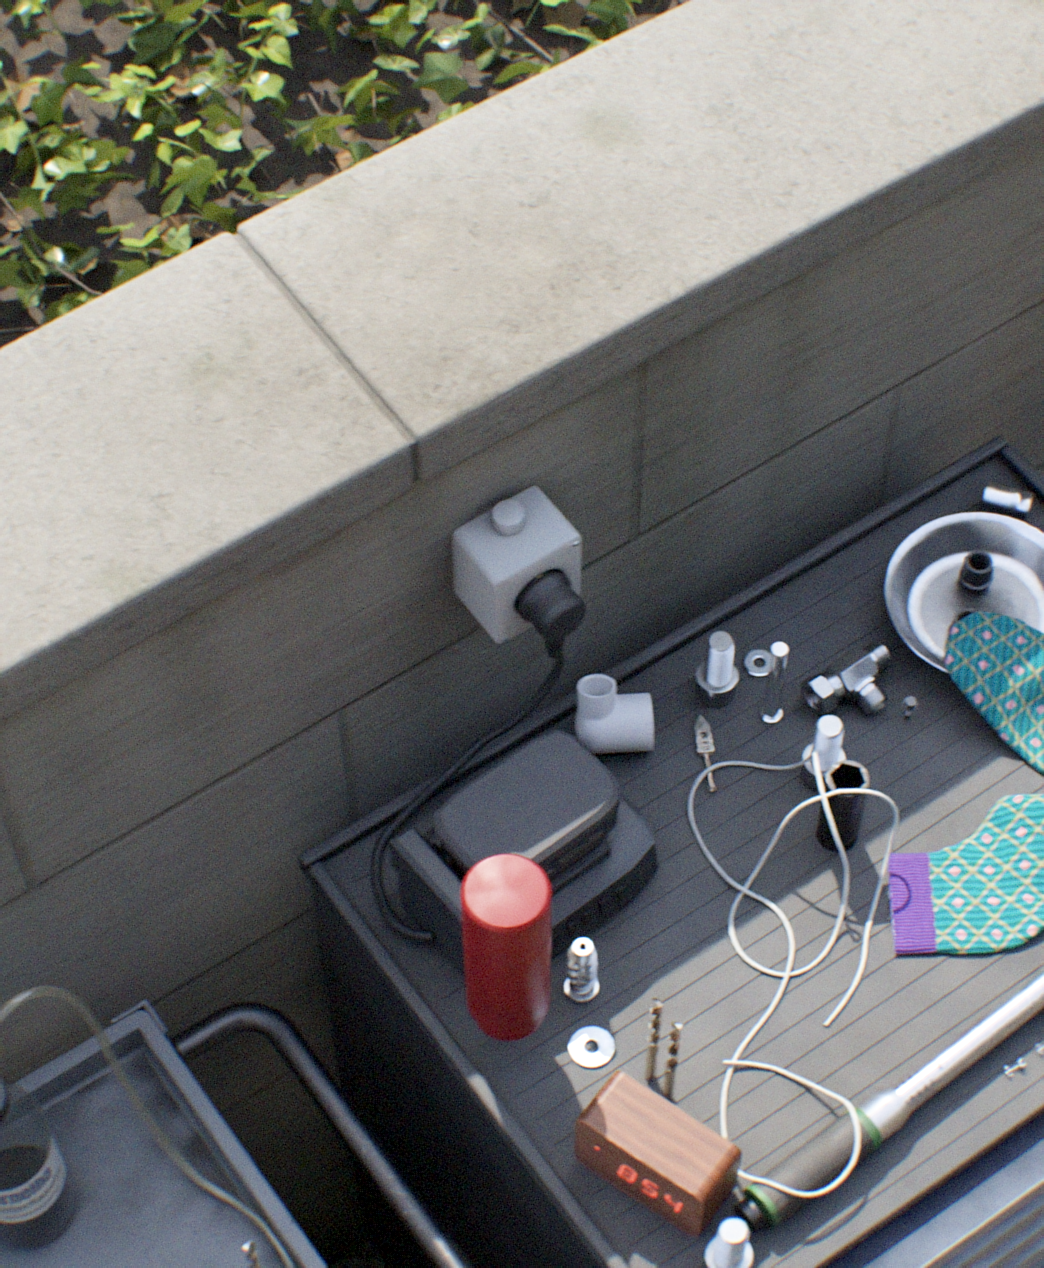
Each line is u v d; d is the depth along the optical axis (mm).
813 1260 1740
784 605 2025
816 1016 1838
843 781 1877
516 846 1785
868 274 1897
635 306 1741
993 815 1912
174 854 1891
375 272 1757
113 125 3784
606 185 1800
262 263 1768
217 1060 2175
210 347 1722
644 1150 1708
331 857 1907
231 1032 1911
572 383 1741
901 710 1974
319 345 1723
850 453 2080
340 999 2042
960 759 1951
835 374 1974
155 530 1643
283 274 1757
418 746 1996
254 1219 1848
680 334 1778
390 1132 2145
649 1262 1739
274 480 1664
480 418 1705
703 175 1805
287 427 1687
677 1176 1698
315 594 1760
